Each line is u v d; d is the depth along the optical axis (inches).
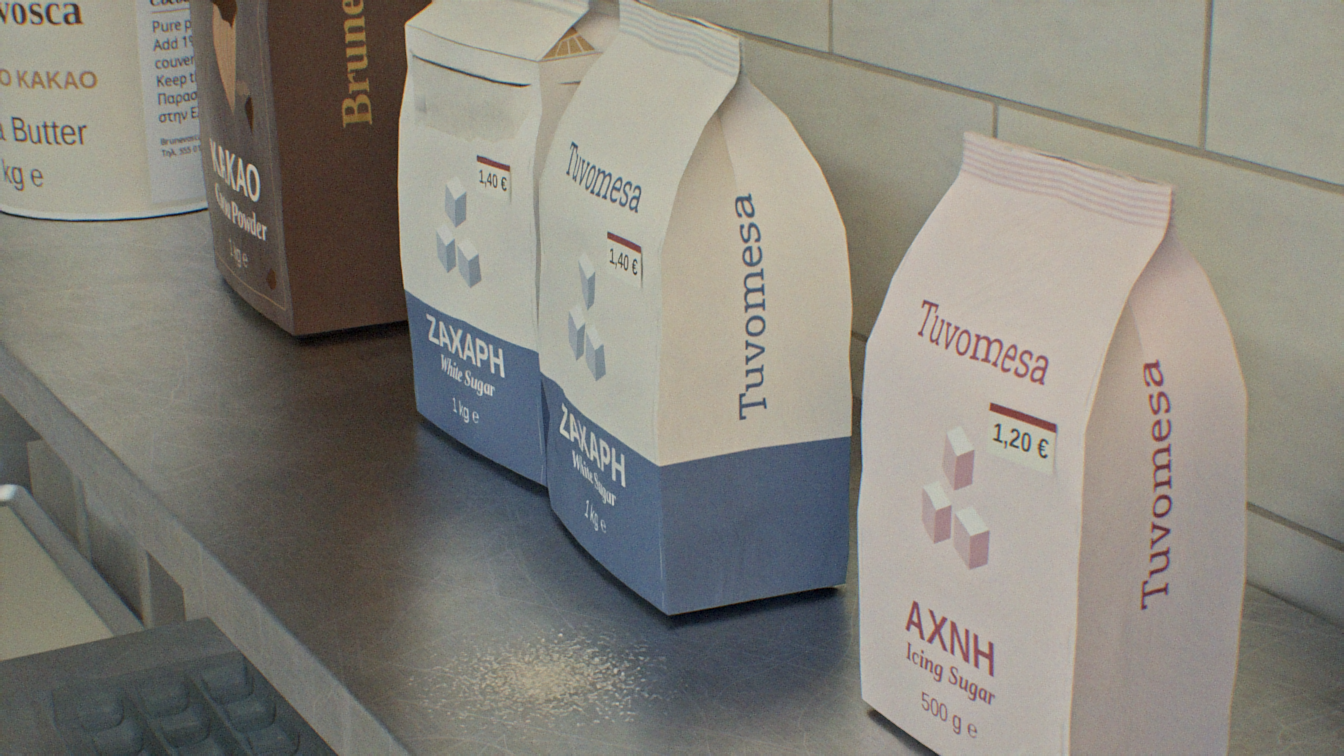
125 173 45.76
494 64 29.98
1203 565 21.75
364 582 28.13
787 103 35.05
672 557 26.46
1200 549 21.68
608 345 26.70
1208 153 27.01
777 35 34.97
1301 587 26.88
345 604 27.51
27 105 45.48
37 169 45.94
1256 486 27.26
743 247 25.81
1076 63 28.86
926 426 22.55
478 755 23.72
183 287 41.15
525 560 28.64
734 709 24.55
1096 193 21.39
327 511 30.44
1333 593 26.42
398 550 29.08
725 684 25.13
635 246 25.84
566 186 27.82
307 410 34.43
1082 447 20.64
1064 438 20.80
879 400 23.17
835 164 34.16
